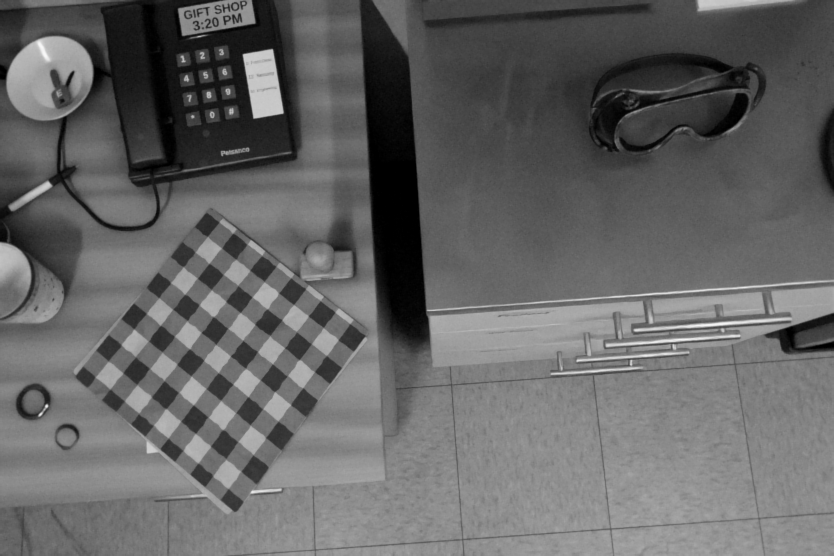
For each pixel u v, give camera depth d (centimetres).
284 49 92.7
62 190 89.4
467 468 152.8
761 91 72.9
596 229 70.3
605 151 72.0
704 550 148.3
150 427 82.9
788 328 140.5
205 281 86.3
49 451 82.9
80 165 90.1
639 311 92.4
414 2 75.9
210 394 83.5
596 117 70.6
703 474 151.4
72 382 84.5
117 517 152.4
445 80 74.0
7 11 94.8
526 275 69.5
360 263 86.6
